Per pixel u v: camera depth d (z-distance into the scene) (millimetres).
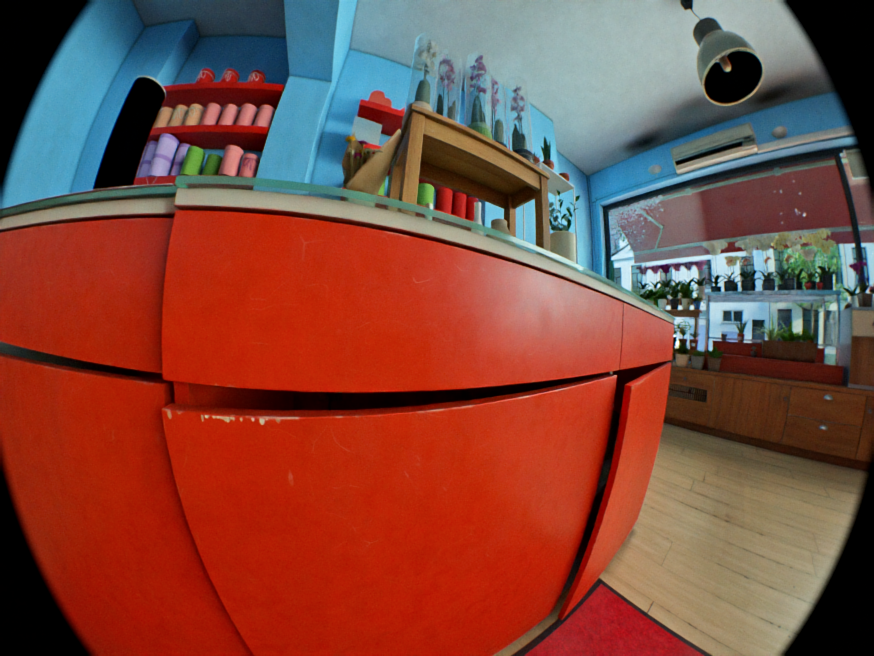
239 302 155
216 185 1237
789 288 742
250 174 1360
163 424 131
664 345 628
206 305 142
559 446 335
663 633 235
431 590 243
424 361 228
